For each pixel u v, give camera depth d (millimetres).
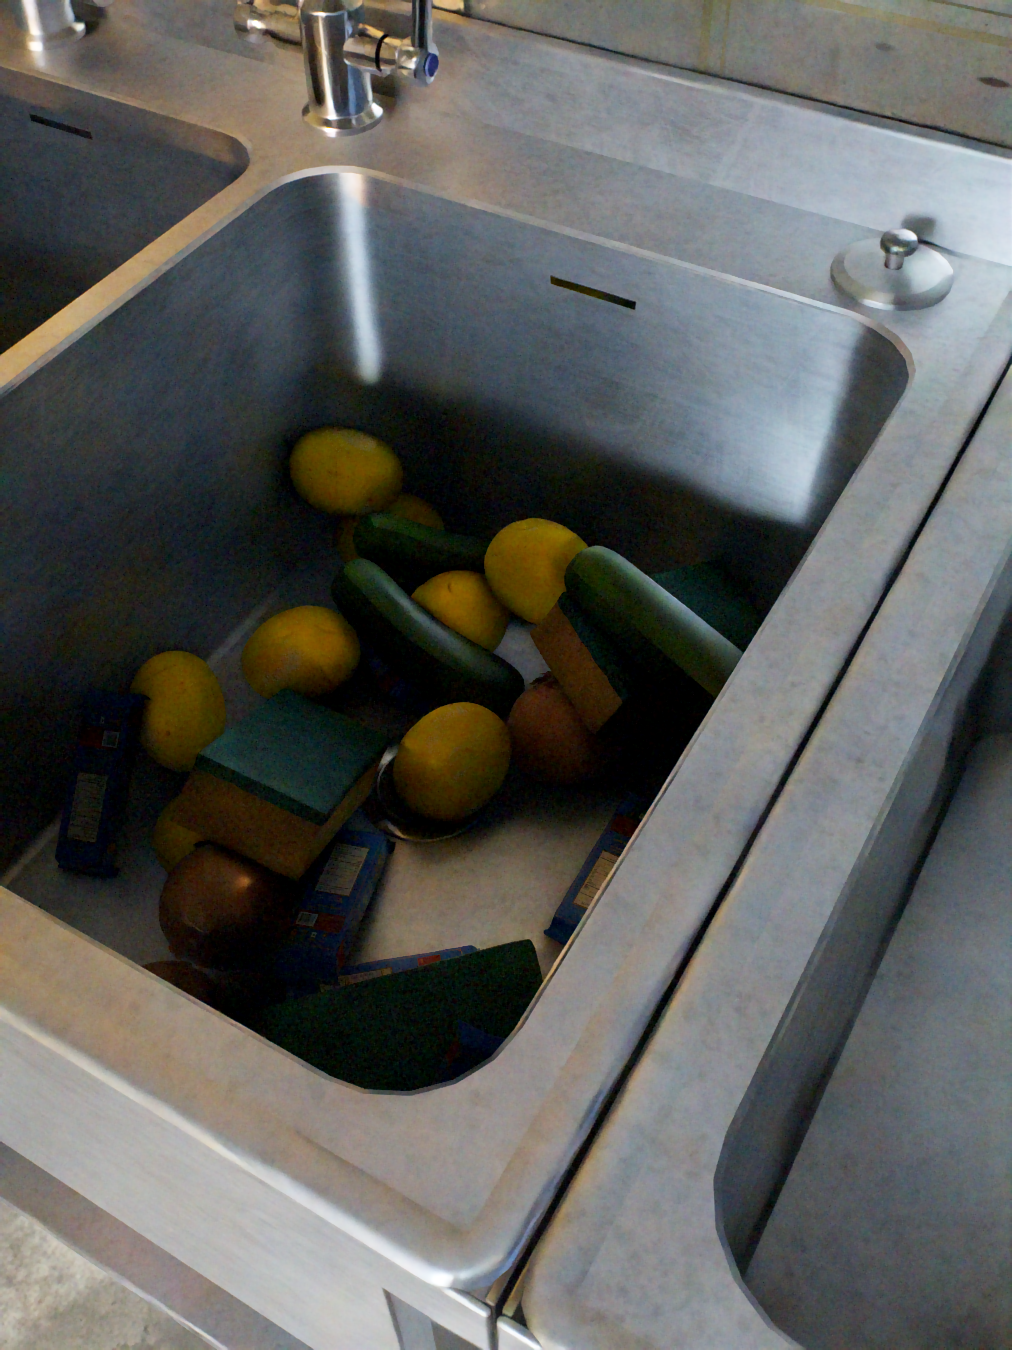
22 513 733
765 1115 511
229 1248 589
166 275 767
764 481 829
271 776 724
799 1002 467
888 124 735
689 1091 440
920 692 550
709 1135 430
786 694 549
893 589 588
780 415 790
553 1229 411
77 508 770
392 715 907
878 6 711
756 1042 451
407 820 851
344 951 755
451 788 810
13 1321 1235
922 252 748
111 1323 1233
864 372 739
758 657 563
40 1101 579
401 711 910
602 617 774
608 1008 459
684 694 757
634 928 480
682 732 894
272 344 878
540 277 815
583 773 825
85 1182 679
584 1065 445
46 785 833
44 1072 493
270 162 837
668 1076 442
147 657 878
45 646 787
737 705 546
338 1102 439
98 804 811
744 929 477
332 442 912
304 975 744
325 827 728
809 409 777
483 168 829
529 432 905
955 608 580
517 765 844
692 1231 411
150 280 758
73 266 1040
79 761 820
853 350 736
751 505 847
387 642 852
